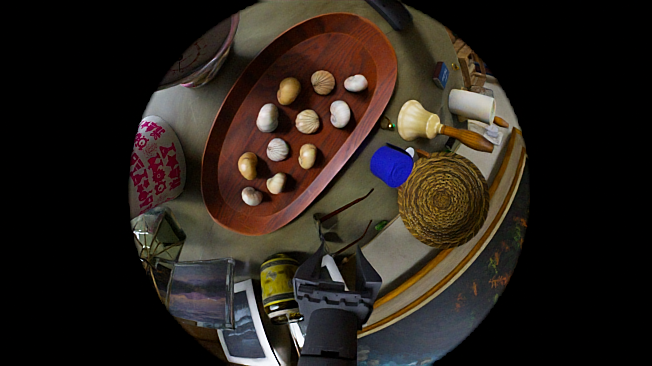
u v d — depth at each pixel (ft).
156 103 0.195
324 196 0.800
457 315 0.540
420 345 0.565
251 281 1.013
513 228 0.487
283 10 0.215
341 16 0.258
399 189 0.874
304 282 0.432
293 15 0.245
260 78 0.354
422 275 0.908
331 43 0.347
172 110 0.267
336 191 0.812
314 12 0.254
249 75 0.320
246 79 0.324
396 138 0.751
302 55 0.352
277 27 0.265
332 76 0.418
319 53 0.363
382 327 0.889
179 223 0.514
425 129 0.583
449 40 0.382
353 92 0.496
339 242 1.151
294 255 1.035
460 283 0.694
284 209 0.705
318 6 0.235
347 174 0.771
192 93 0.283
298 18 0.260
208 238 0.650
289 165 0.586
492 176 0.855
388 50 0.387
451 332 0.467
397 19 0.290
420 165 0.882
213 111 0.366
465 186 0.695
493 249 0.597
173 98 0.243
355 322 0.351
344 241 1.172
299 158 0.556
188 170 0.427
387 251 1.395
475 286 0.574
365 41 0.361
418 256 1.142
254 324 0.745
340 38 0.340
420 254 1.139
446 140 0.957
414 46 0.426
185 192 0.464
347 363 0.187
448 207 0.781
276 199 0.656
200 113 0.343
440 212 0.805
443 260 0.865
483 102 0.444
